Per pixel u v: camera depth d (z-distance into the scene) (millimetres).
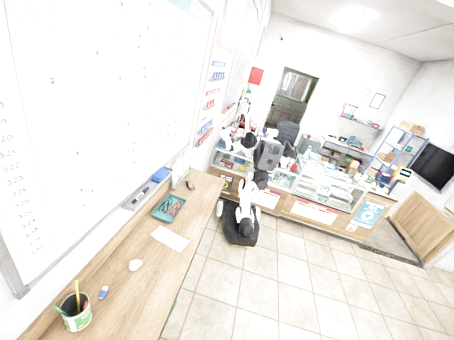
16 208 405
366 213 2744
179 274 879
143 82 711
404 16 2640
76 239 621
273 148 2065
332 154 5332
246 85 4393
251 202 2982
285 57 4784
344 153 5200
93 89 508
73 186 545
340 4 2966
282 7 3962
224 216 2510
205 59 1312
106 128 603
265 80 5079
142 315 708
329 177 2609
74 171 532
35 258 488
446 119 3376
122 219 912
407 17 2637
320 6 3295
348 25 3745
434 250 2860
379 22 3124
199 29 1024
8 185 376
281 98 8531
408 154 3987
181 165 1458
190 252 991
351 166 2904
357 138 5313
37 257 493
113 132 640
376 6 2644
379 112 4952
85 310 597
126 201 857
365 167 4714
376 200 2636
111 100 585
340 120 5191
